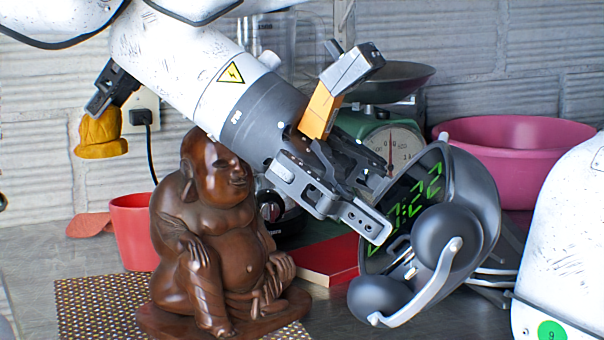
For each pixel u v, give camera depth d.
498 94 1.907
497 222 0.718
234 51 0.803
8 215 1.582
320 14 1.721
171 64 0.795
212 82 0.786
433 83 1.852
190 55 0.792
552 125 1.816
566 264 0.741
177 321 1.165
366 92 1.530
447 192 0.704
